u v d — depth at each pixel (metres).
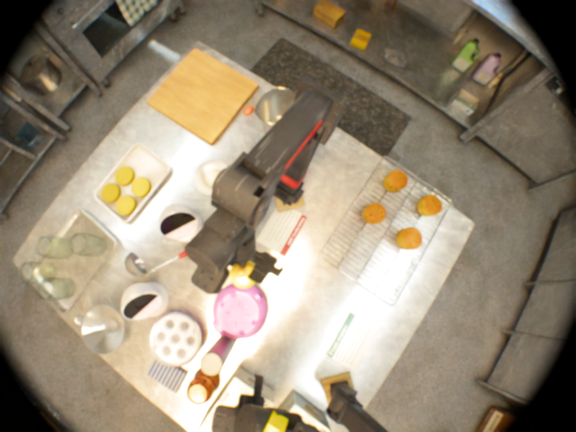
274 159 0.369
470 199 1.823
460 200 1.820
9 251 1.700
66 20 1.294
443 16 1.306
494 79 1.839
